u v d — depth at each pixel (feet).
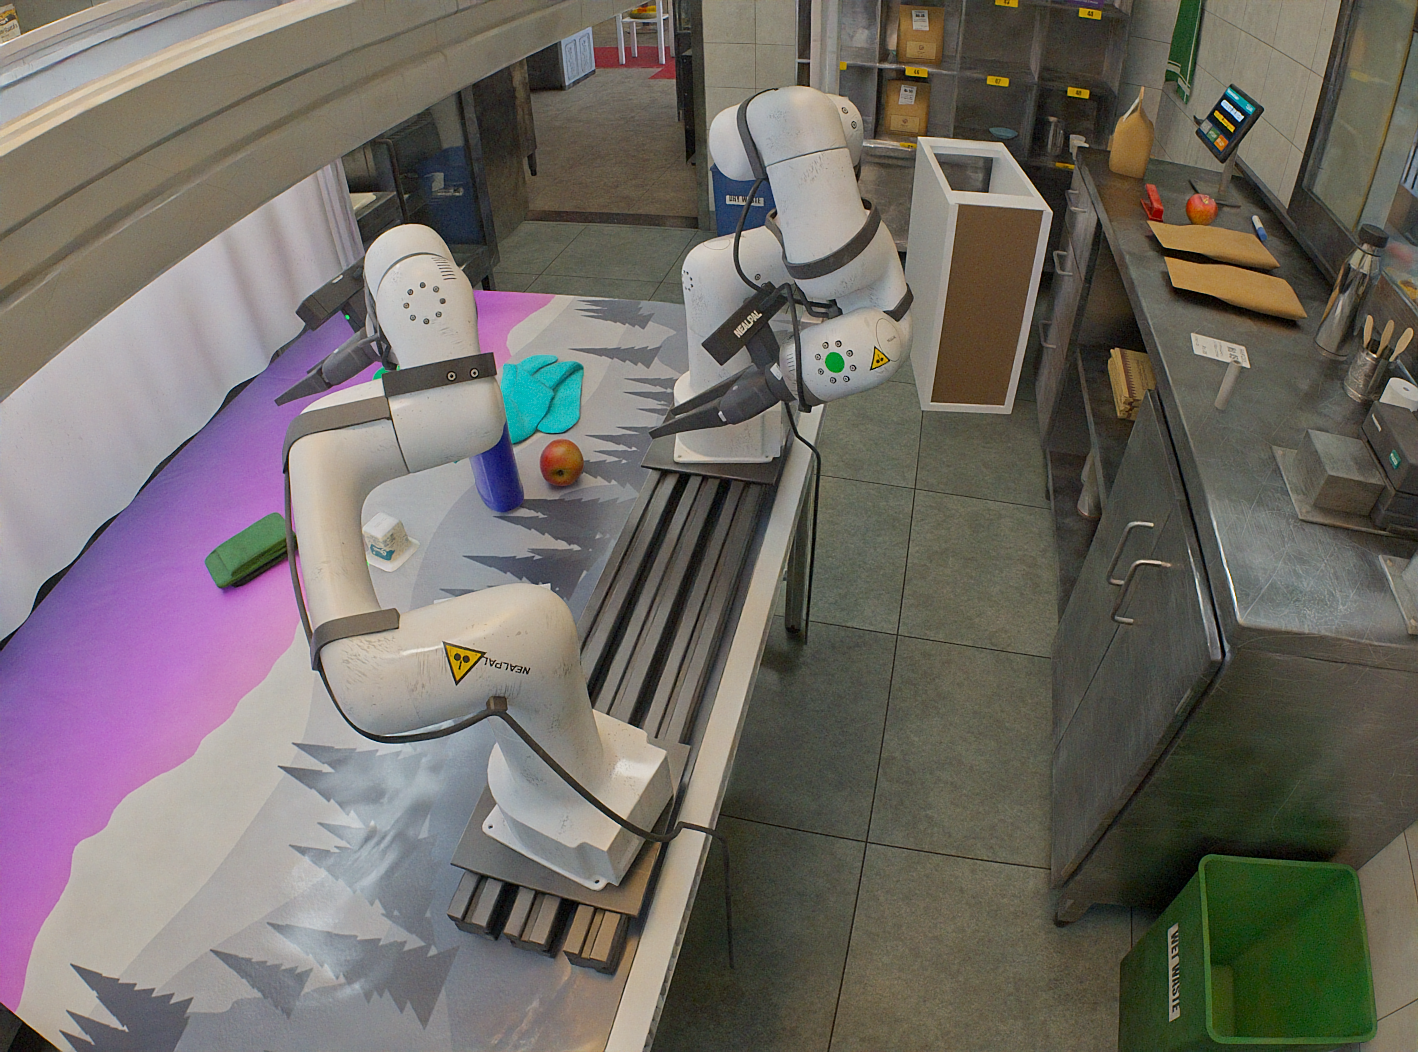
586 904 2.147
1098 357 6.317
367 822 2.464
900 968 4.537
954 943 4.633
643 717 2.782
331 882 2.299
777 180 2.333
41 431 3.124
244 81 0.488
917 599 6.759
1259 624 2.616
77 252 0.393
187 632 3.056
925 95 9.540
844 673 6.226
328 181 4.683
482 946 2.174
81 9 4.772
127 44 3.051
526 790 2.091
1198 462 3.294
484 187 8.498
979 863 5.026
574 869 2.141
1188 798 3.392
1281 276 4.785
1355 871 3.382
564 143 16.250
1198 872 3.526
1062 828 4.423
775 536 3.439
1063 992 4.330
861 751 5.712
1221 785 3.273
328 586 1.688
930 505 7.610
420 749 2.679
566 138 16.528
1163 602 3.480
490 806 2.363
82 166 0.378
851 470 8.004
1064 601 5.914
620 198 13.574
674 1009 4.392
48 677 2.848
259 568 3.292
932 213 7.999
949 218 7.221
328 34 0.558
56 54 2.529
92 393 3.381
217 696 2.820
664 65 21.863
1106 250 5.864
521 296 5.091
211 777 2.556
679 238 12.183
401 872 2.339
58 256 0.389
